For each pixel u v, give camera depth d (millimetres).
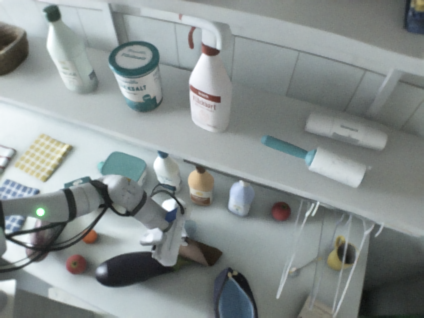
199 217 1086
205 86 554
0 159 1215
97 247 1028
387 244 1186
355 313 906
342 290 948
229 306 922
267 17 316
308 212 703
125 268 877
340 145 643
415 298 1270
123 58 603
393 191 582
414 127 664
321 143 645
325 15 321
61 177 1177
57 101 715
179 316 913
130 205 694
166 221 787
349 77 631
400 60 293
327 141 648
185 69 794
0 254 489
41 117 1347
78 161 1217
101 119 683
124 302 933
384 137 599
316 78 668
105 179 701
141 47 622
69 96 723
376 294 1646
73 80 688
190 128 669
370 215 565
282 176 602
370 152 633
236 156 628
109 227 1067
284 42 627
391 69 563
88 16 751
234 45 675
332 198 575
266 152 633
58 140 1275
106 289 954
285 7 327
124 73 580
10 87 749
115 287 884
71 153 1238
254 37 644
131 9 694
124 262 886
